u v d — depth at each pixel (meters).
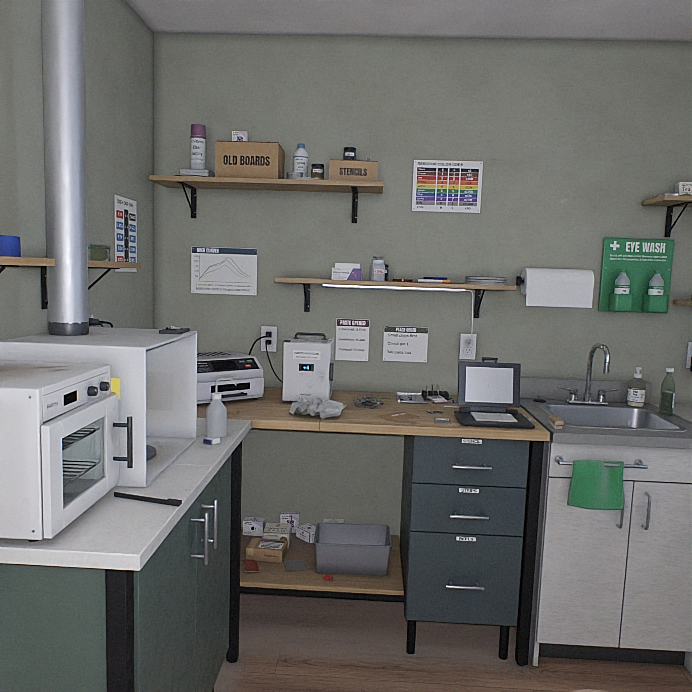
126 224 2.483
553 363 2.794
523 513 2.239
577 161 2.689
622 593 2.251
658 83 2.638
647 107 2.651
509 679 2.238
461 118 2.692
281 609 2.651
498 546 2.258
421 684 2.195
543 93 2.664
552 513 2.230
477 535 2.257
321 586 2.377
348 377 2.845
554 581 2.258
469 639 2.477
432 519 2.258
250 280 2.812
